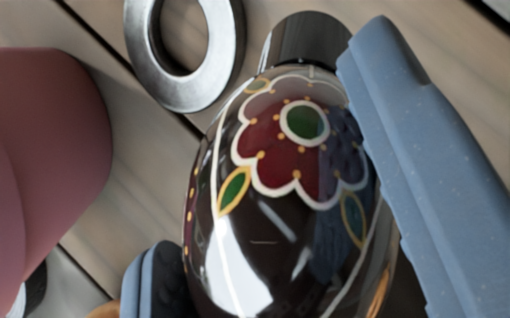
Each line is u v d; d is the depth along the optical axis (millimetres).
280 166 89
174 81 254
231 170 92
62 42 290
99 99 285
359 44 89
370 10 221
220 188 92
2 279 212
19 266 220
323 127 94
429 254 62
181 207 286
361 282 89
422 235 64
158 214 294
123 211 303
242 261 87
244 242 87
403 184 69
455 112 69
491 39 206
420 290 211
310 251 86
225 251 89
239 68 247
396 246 98
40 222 235
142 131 284
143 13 251
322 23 131
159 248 111
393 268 98
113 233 311
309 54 123
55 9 287
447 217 61
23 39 301
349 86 87
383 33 87
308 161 90
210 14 238
